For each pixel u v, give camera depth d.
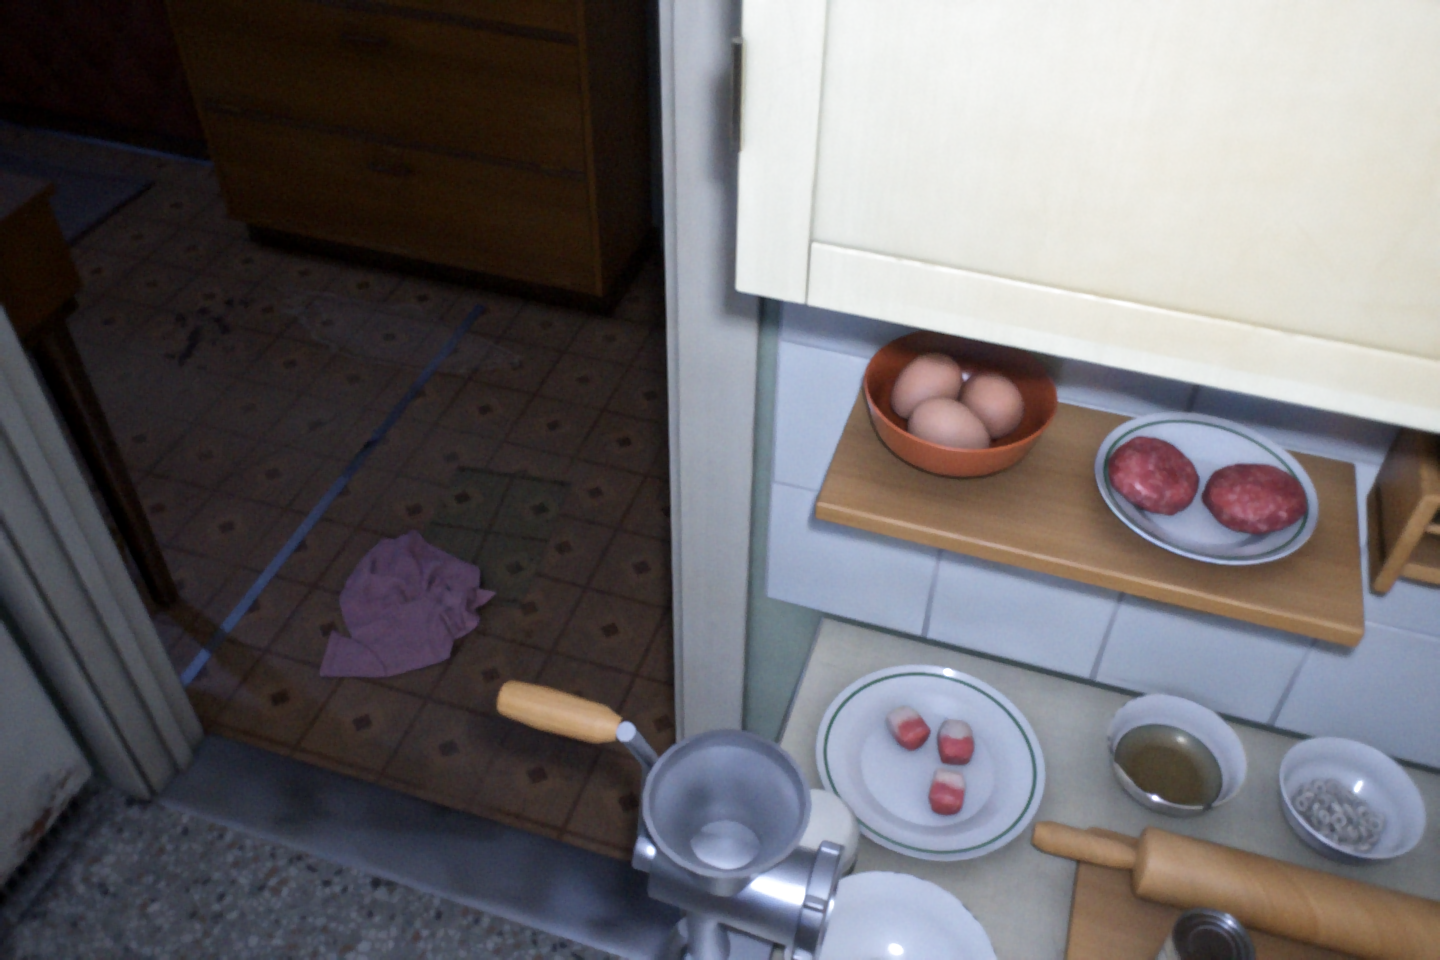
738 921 0.816
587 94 2.496
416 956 1.814
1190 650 1.055
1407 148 0.421
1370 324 0.467
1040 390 0.857
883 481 0.854
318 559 2.369
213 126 2.862
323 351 2.824
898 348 0.881
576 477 2.540
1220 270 0.471
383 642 2.223
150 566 2.198
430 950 1.821
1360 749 1.021
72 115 3.432
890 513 0.832
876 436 0.887
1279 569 0.801
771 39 0.463
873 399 0.860
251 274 3.036
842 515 0.838
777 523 1.111
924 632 1.149
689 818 0.813
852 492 0.846
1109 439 0.861
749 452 1.055
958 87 0.456
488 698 2.144
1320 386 0.487
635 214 2.923
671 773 0.805
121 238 3.141
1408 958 0.883
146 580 2.236
